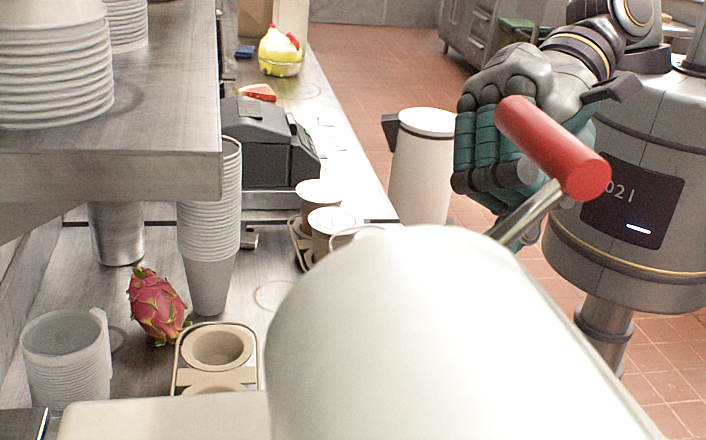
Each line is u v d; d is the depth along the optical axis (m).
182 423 0.350
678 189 1.061
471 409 0.178
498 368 0.191
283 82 2.151
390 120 2.871
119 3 0.601
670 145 1.038
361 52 6.147
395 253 0.246
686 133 1.022
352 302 0.231
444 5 6.200
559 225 1.252
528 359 0.196
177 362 0.931
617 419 0.185
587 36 0.672
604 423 0.180
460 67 6.026
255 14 2.592
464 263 0.241
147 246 1.191
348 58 5.908
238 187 0.933
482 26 5.340
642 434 0.188
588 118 0.635
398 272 0.236
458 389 0.184
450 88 5.393
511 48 0.647
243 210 1.349
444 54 6.408
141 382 0.890
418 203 2.936
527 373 0.190
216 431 0.347
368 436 0.184
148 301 0.935
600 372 0.214
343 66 5.661
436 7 7.277
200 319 1.022
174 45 0.665
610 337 1.346
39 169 0.424
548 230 1.308
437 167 2.853
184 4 0.844
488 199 0.670
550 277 2.925
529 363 0.195
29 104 0.436
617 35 0.691
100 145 0.431
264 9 2.587
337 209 1.129
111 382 0.884
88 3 0.444
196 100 0.527
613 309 1.329
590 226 1.177
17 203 0.493
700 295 1.177
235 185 0.922
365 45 6.412
